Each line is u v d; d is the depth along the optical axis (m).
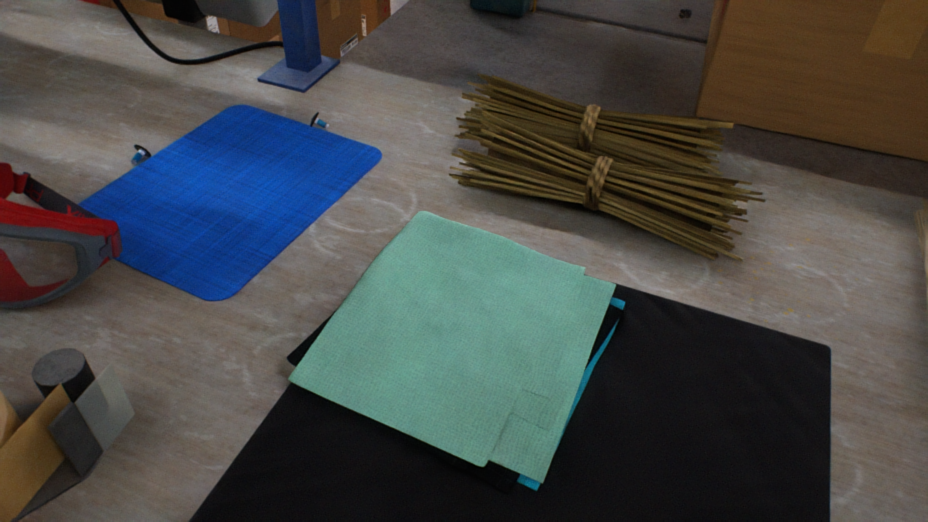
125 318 0.506
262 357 0.484
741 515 0.410
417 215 0.567
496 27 0.949
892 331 0.528
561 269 0.539
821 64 0.712
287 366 0.479
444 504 0.407
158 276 0.536
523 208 0.622
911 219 0.633
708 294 0.550
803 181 0.671
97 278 0.535
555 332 0.496
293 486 0.412
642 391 0.474
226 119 0.707
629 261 0.575
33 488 0.398
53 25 0.853
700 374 0.488
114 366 0.473
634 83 0.846
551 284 0.531
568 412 0.453
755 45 0.721
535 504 0.410
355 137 0.696
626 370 0.488
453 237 0.555
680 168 0.652
